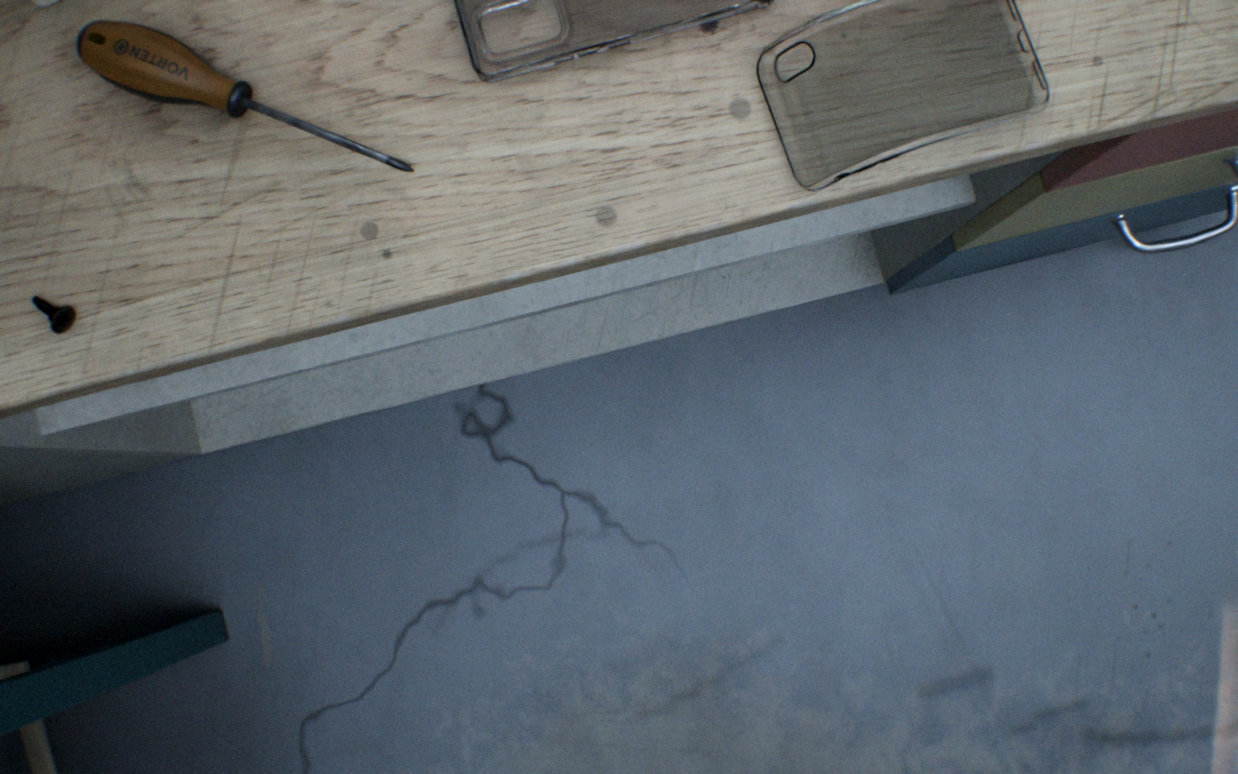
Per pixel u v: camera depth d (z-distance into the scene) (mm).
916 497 1477
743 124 599
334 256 593
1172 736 1450
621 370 1491
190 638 1340
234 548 1471
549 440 1483
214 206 595
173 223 595
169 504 1476
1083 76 601
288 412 1368
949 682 1457
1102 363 1492
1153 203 1112
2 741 1217
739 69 602
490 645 1461
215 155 598
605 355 1493
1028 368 1491
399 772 1447
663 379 1490
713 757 1449
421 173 597
